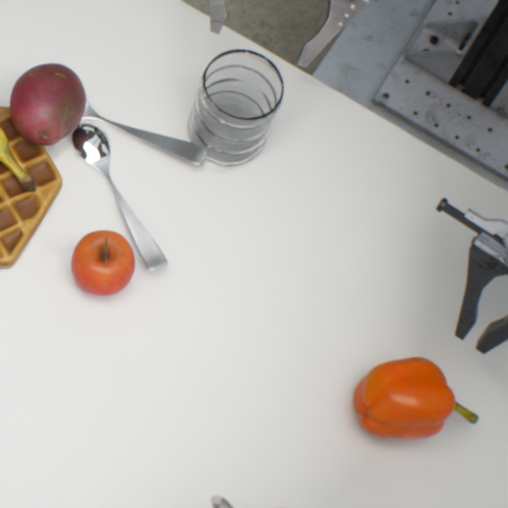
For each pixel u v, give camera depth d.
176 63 1.411
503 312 1.306
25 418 1.254
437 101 1.736
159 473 1.235
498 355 1.288
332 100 1.397
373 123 1.388
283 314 1.301
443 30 1.757
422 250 1.331
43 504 1.221
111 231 1.276
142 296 1.305
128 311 1.299
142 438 1.248
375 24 1.793
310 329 1.295
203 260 1.322
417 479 1.237
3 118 1.362
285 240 1.332
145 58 1.412
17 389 1.265
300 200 1.350
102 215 1.339
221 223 1.338
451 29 1.746
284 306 1.304
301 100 1.396
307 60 1.308
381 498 1.230
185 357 1.281
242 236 1.333
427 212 1.348
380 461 1.244
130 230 1.317
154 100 1.392
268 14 2.353
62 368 1.274
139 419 1.256
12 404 1.259
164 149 1.352
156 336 1.289
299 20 2.349
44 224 1.333
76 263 1.269
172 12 1.436
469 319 1.182
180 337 1.289
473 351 1.289
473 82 1.713
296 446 1.248
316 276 1.317
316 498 1.229
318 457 1.244
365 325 1.298
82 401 1.261
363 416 1.217
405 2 1.808
